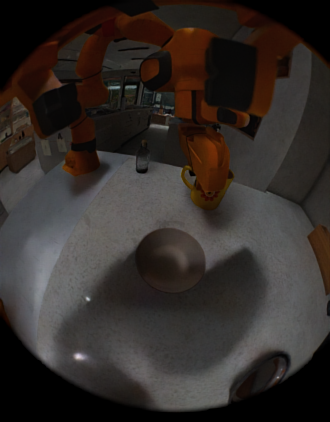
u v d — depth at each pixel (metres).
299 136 0.317
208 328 0.128
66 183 0.409
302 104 0.229
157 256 0.200
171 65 0.123
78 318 0.095
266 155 0.528
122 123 2.270
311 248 0.292
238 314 0.146
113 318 0.117
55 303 0.092
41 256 0.193
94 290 0.138
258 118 0.651
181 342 0.108
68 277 0.134
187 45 0.083
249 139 0.702
